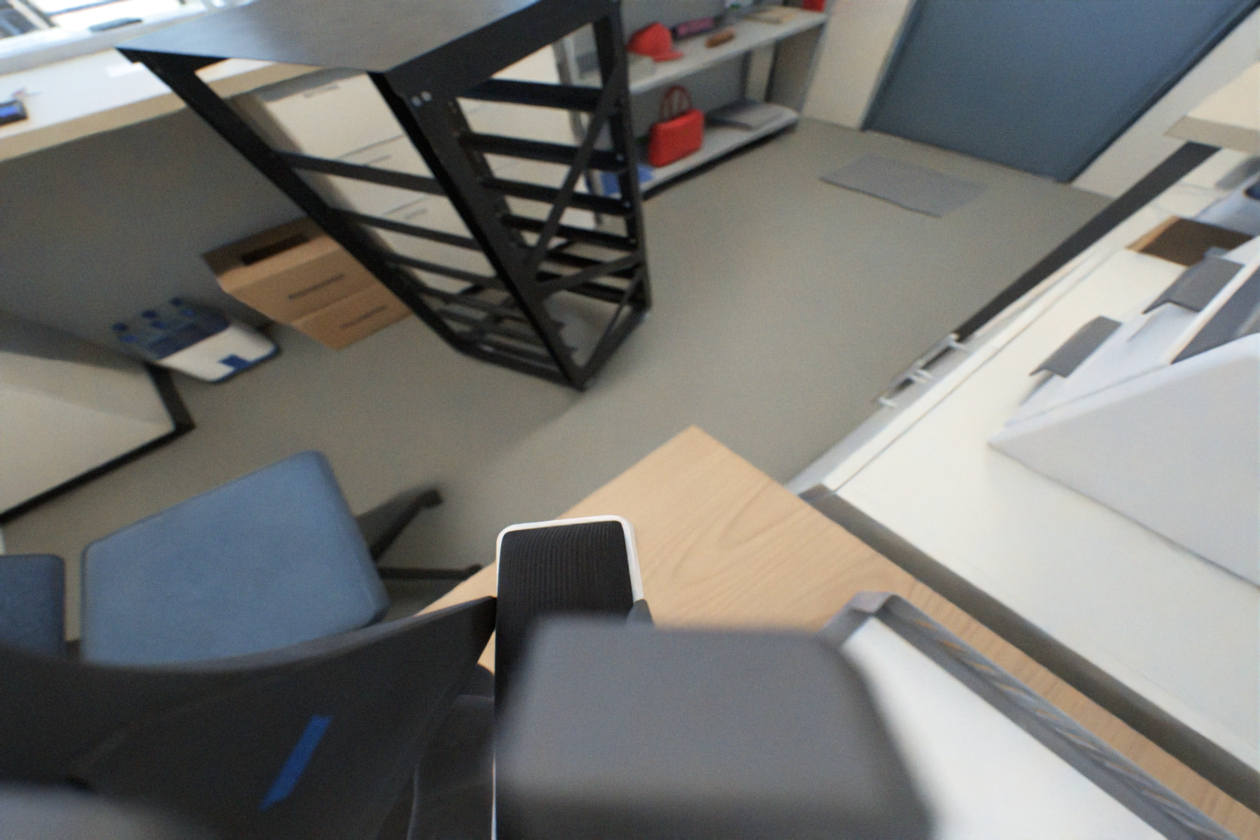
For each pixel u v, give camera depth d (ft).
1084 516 1.383
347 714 0.234
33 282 3.920
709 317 5.011
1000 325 2.294
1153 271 1.979
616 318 4.075
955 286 5.016
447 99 1.624
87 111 2.468
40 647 1.994
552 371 4.221
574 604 0.363
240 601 2.186
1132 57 4.787
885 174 6.421
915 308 4.862
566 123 4.349
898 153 6.774
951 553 1.348
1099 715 1.056
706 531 1.382
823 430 4.056
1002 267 5.141
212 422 4.639
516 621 0.359
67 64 3.057
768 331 4.821
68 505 4.173
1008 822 0.931
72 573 3.774
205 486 4.186
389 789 0.266
